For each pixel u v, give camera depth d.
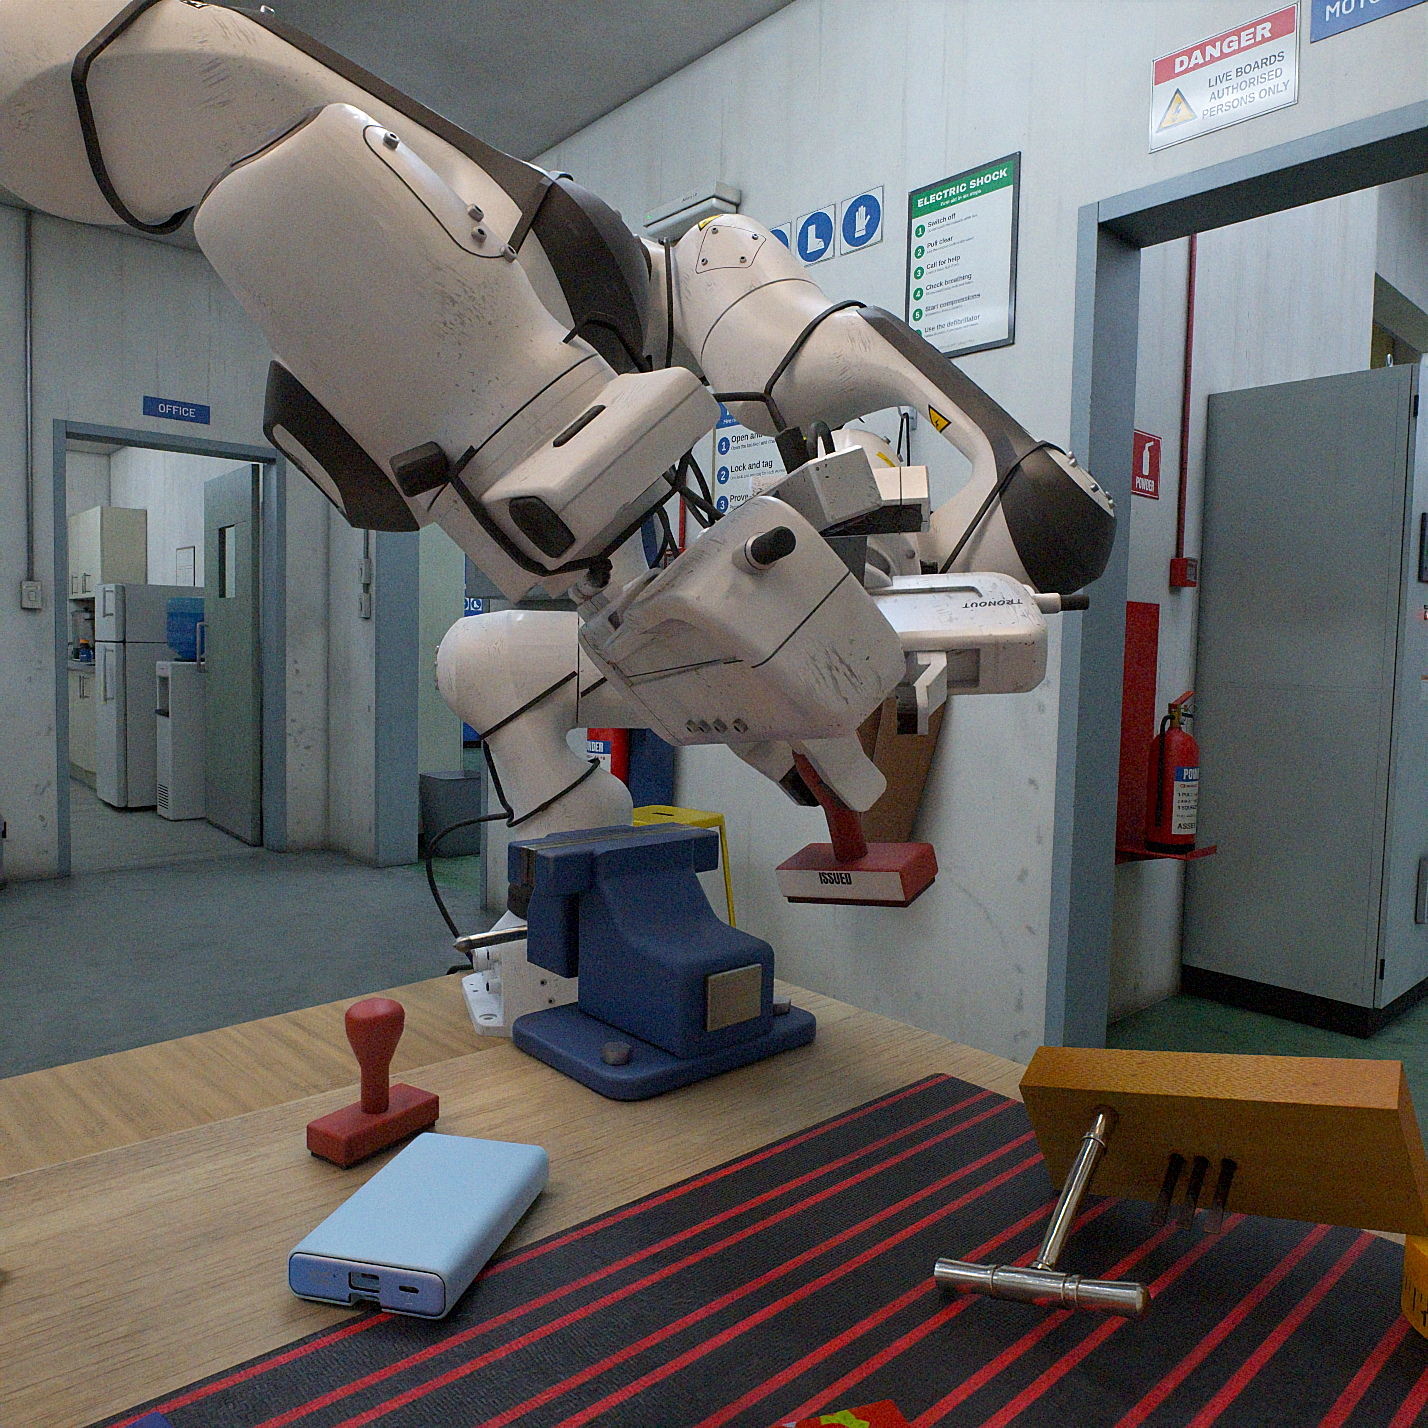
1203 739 3.470
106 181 0.471
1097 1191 0.484
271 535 5.462
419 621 5.651
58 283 4.698
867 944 2.885
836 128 2.898
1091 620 2.414
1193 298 3.278
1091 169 2.345
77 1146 0.727
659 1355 0.375
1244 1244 0.454
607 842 0.695
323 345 0.352
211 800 6.249
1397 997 3.323
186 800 6.396
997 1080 0.629
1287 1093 0.418
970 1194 0.493
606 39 3.218
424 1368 0.365
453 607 5.780
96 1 0.450
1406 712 3.087
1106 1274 0.430
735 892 3.278
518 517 0.345
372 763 5.243
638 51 3.281
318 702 5.612
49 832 4.808
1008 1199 0.489
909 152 2.716
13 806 4.707
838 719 0.326
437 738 5.763
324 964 3.647
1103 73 2.317
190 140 0.479
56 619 4.772
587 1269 0.427
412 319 0.345
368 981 3.478
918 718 0.486
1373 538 3.083
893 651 0.331
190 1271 0.420
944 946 2.694
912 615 0.536
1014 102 2.485
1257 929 3.354
